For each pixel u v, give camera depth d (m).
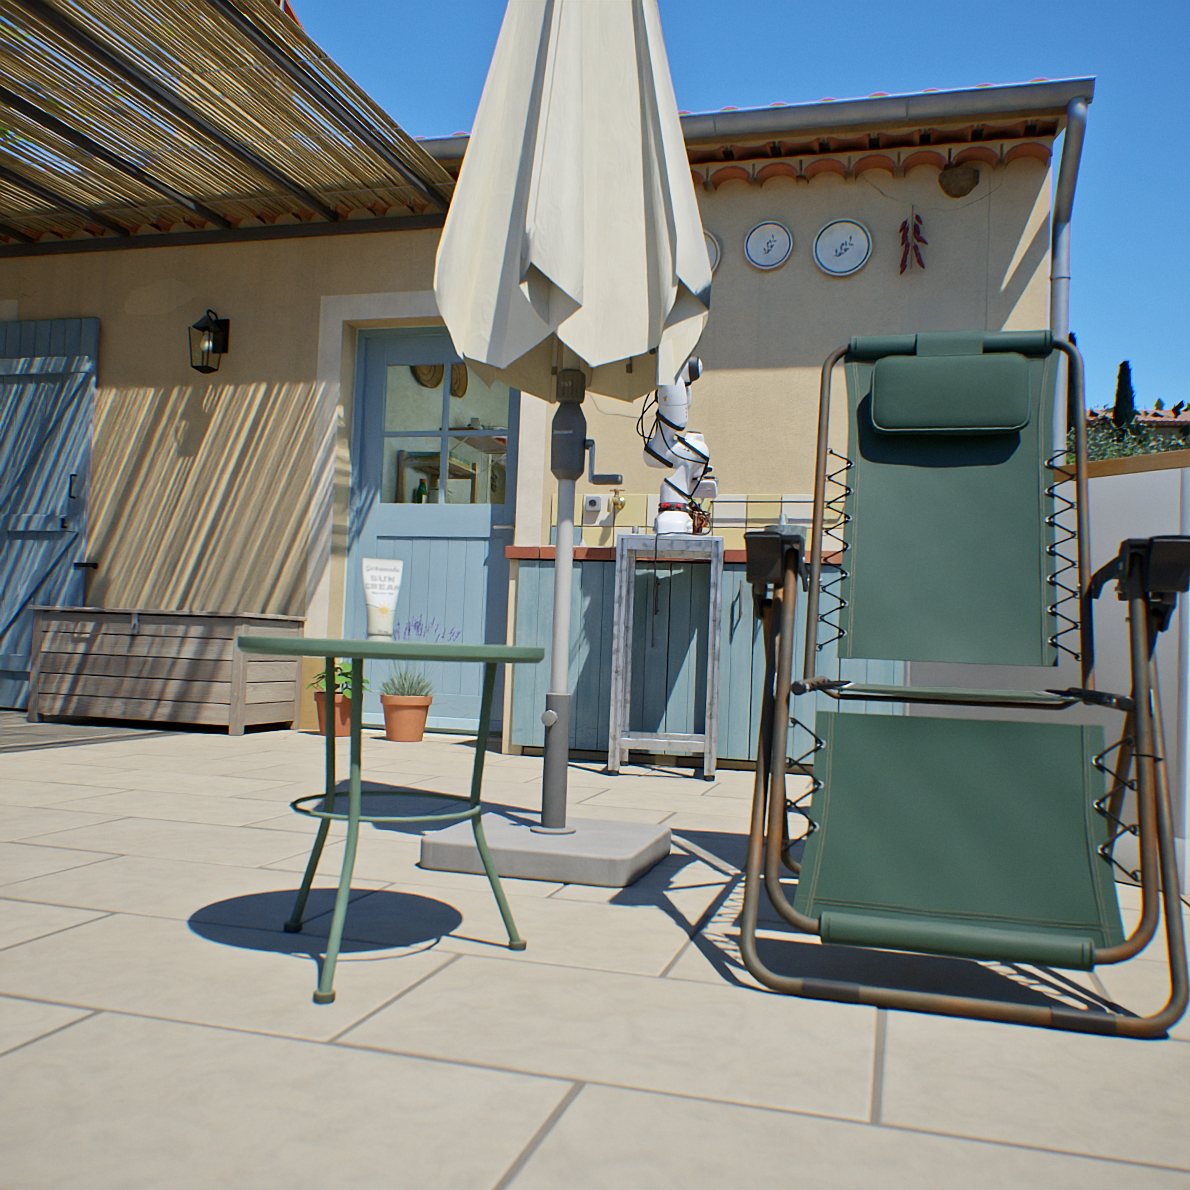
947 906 1.553
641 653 4.567
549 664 4.671
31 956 1.577
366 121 4.643
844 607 2.203
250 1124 1.066
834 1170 1.016
